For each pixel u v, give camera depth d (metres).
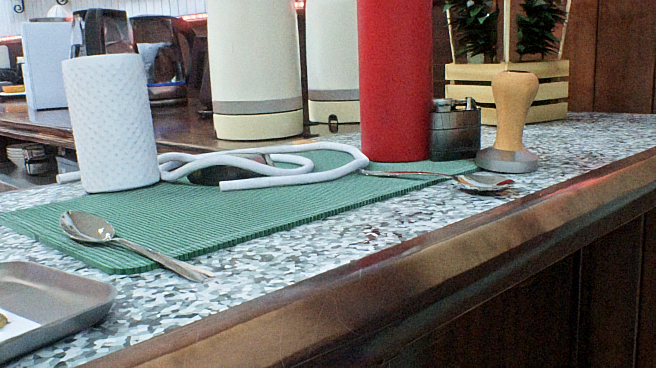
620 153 0.674
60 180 0.636
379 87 0.642
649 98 0.994
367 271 0.355
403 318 0.358
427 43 0.641
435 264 0.387
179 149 0.934
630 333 1.082
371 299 0.345
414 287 0.368
